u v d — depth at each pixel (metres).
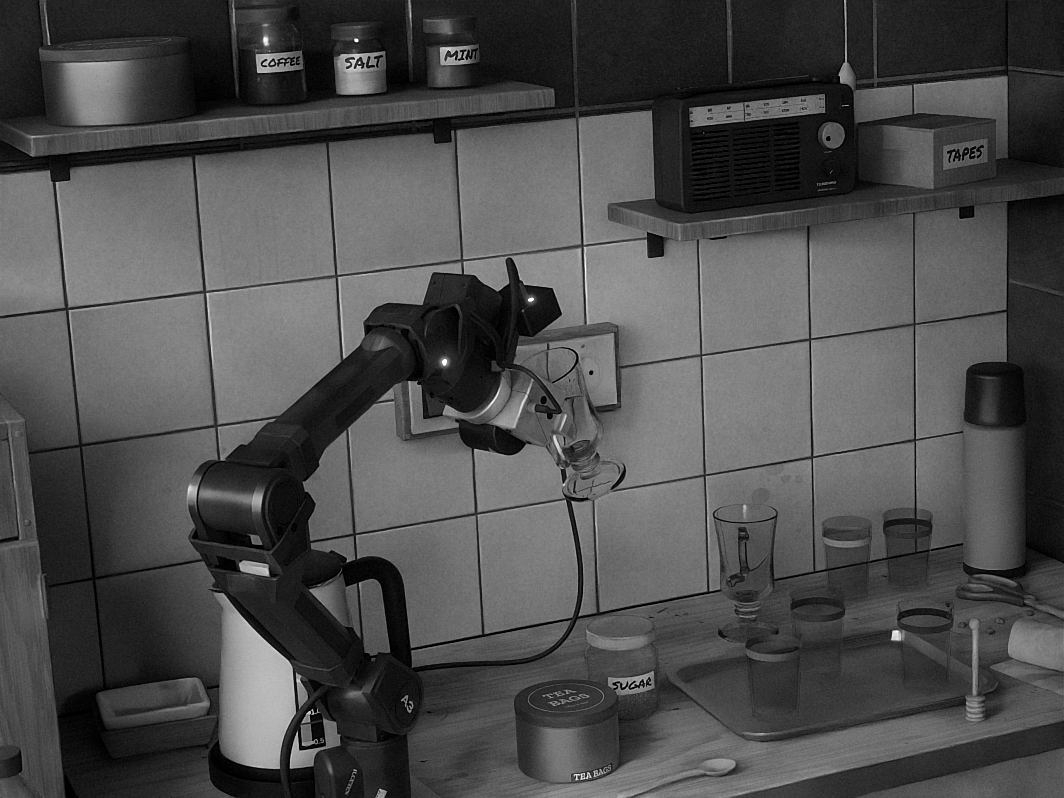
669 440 2.676
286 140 2.414
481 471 2.584
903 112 2.712
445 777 2.229
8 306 2.326
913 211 2.527
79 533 2.407
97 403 2.385
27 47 2.284
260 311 2.437
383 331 2.054
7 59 2.279
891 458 2.809
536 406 2.152
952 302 2.798
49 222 2.326
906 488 2.828
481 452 2.579
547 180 2.542
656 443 2.669
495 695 2.441
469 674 2.507
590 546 2.662
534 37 2.504
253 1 2.368
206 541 1.916
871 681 2.417
